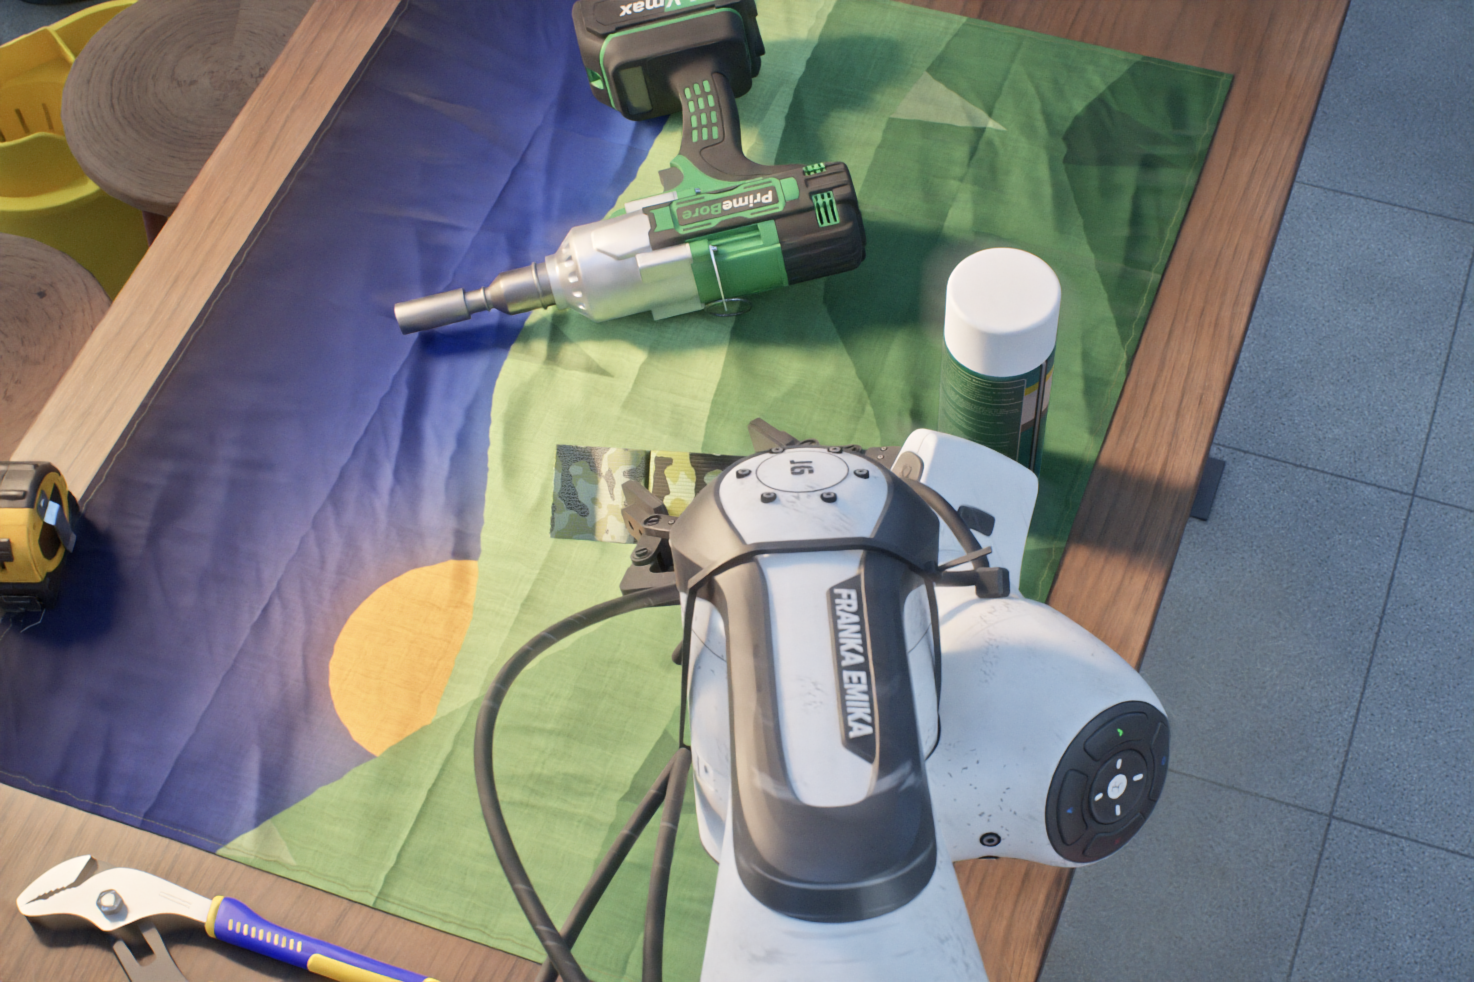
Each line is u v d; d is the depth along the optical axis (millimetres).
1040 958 1192
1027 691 860
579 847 1238
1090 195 1488
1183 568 2315
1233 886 2116
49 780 1274
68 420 1419
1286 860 2128
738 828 695
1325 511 2347
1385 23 2741
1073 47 1565
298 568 1348
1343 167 2613
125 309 1469
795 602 775
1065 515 1346
